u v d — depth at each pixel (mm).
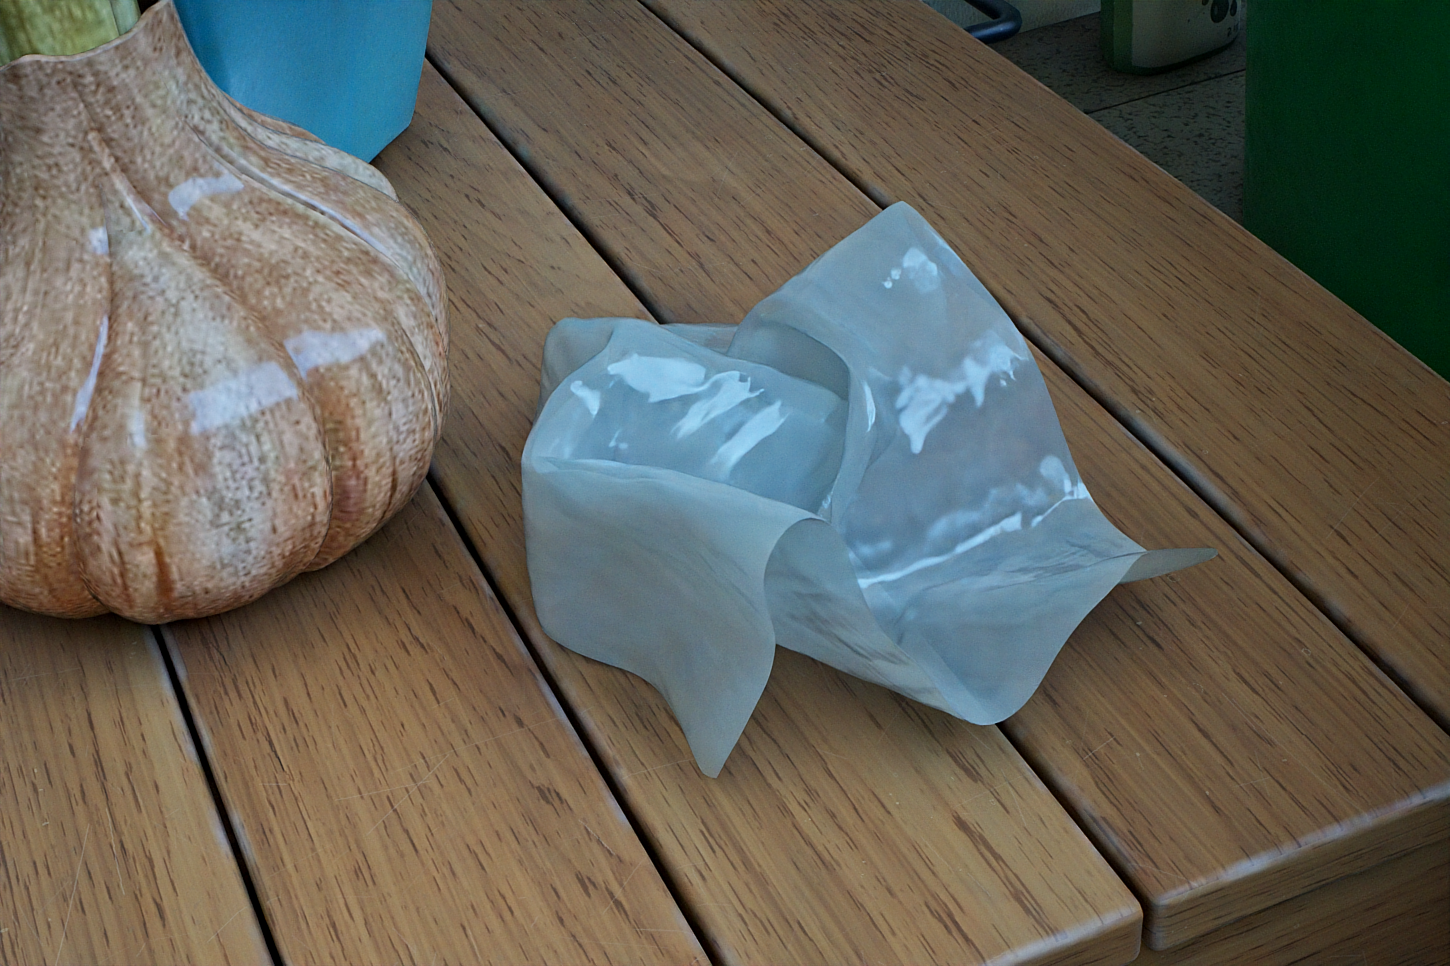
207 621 626
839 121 774
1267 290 647
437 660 593
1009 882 496
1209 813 499
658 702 563
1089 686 537
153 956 533
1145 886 489
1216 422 604
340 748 575
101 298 555
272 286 556
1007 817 510
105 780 585
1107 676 538
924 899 497
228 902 541
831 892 504
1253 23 1341
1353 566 550
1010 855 502
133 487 554
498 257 746
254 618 623
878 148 754
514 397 679
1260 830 492
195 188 559
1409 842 499
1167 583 558
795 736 544
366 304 564
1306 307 637
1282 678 525
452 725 572
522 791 549
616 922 511
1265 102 1347
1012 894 493
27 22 520
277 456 558
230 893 544
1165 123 1655
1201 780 507
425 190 794
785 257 710
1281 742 510
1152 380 624
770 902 506
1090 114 1685
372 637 606
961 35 809
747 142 774
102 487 556
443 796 554
